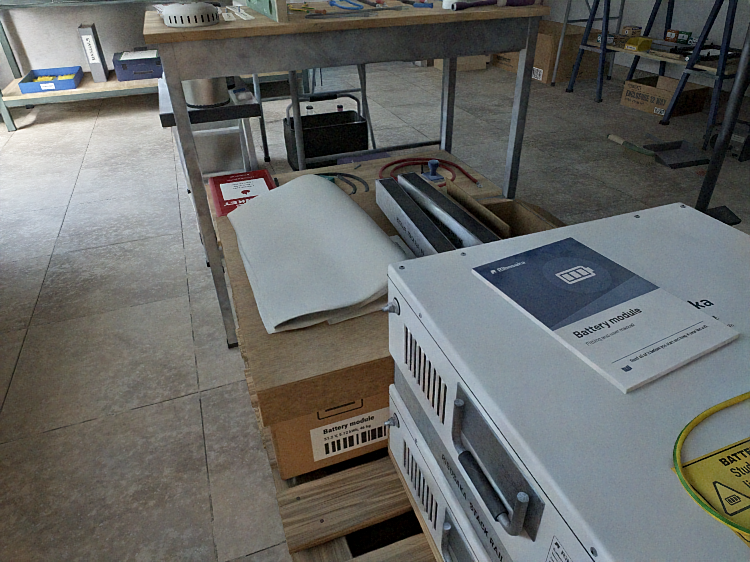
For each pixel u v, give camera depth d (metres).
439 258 0.595
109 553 0.919
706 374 0.429
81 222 2.042
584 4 4.121
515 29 1.201
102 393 1.252
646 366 0.430
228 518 0.971
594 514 0.327
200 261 1.770
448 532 0.561
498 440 0.405
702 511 0.327
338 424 0.767
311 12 1.183
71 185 2.366
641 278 0.541
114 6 3.490
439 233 0.890
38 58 3.491
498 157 2.565
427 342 0.517
